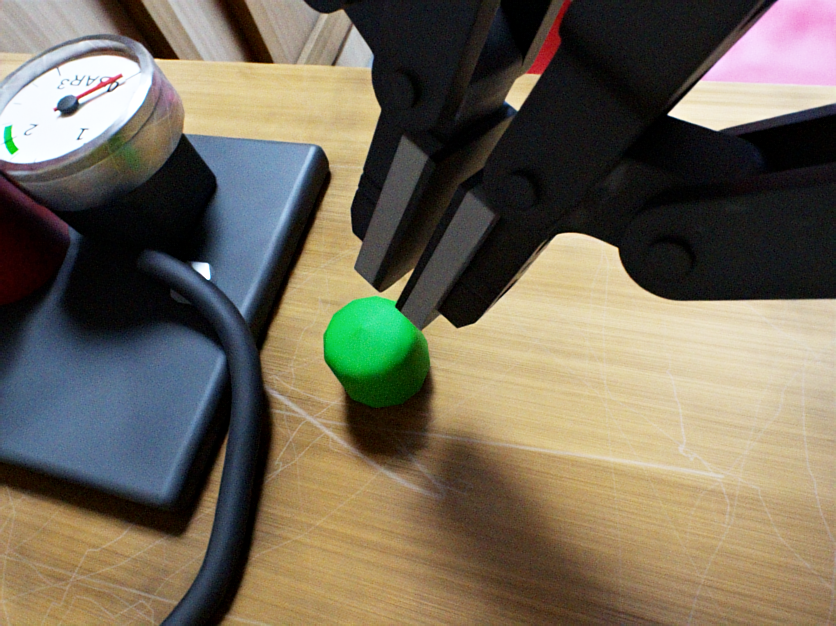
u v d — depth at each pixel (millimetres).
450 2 60
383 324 128
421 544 130
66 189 136
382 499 136
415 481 136
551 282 155
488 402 142
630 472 129
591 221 70
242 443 135
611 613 117
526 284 156
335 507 137
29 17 623
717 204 54
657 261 60
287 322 164
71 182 134
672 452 129
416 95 69
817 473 122
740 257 55
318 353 157
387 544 131
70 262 174
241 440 136
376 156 89
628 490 127
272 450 147
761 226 52
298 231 172
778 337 137
